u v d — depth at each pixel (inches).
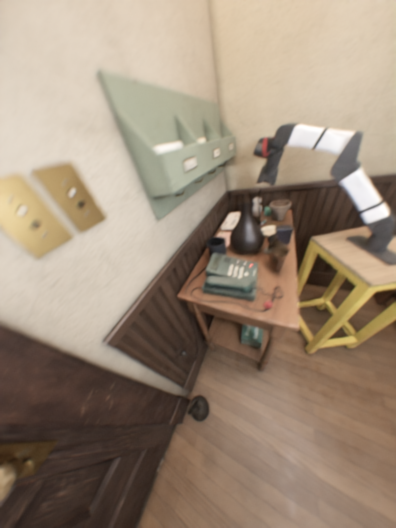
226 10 21.66
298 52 21.69
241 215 23.56
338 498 20.46
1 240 7.50
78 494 13.32
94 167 11.16
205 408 31.84
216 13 22.24
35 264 8.88
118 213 13.56
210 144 20.91
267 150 22.72
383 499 19.32
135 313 16.16
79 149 10.09
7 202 7.40
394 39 17.50
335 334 37.54
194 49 20.22
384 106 21.52
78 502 13.38
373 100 21.63
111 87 10.88
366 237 23.10
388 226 17.81
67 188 9.69
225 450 27.33
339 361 33.18
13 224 7.71
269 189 36.74
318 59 21.34
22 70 7.15
